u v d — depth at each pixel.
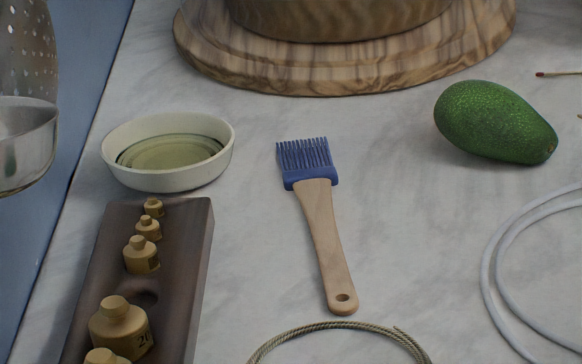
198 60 1.020
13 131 0.582
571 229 0.794
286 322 0.735
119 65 1.062
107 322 0.676
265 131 0.940
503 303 0.734
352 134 0.925
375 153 0.898
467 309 0.732
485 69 0.998
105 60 1.053
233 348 0.718
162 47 1.087
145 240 0.745
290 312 0.743
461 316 0.727
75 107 0.936
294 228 0.821
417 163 0.880
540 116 0.854
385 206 0.835
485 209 0.822
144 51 1.083
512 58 1.011
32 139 0.523
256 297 0.759
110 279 0.746
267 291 0.763
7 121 0.582
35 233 0.811
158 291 0.731
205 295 0.765
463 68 0.993
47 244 0.837
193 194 0.870
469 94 0.850
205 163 0.839
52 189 0.857
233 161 0.905
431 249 0.788
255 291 0.764
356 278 0.767
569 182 0.842
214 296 0.764
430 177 0.863
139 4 1.175
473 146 0.854
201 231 0.783
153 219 0.782
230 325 0.737
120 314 0.667
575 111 0.926
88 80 0.985
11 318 0.751
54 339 0.740
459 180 0.856
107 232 0.791
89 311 0.720
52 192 0.857
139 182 0.845
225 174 0.890
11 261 0.757
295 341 0.719
